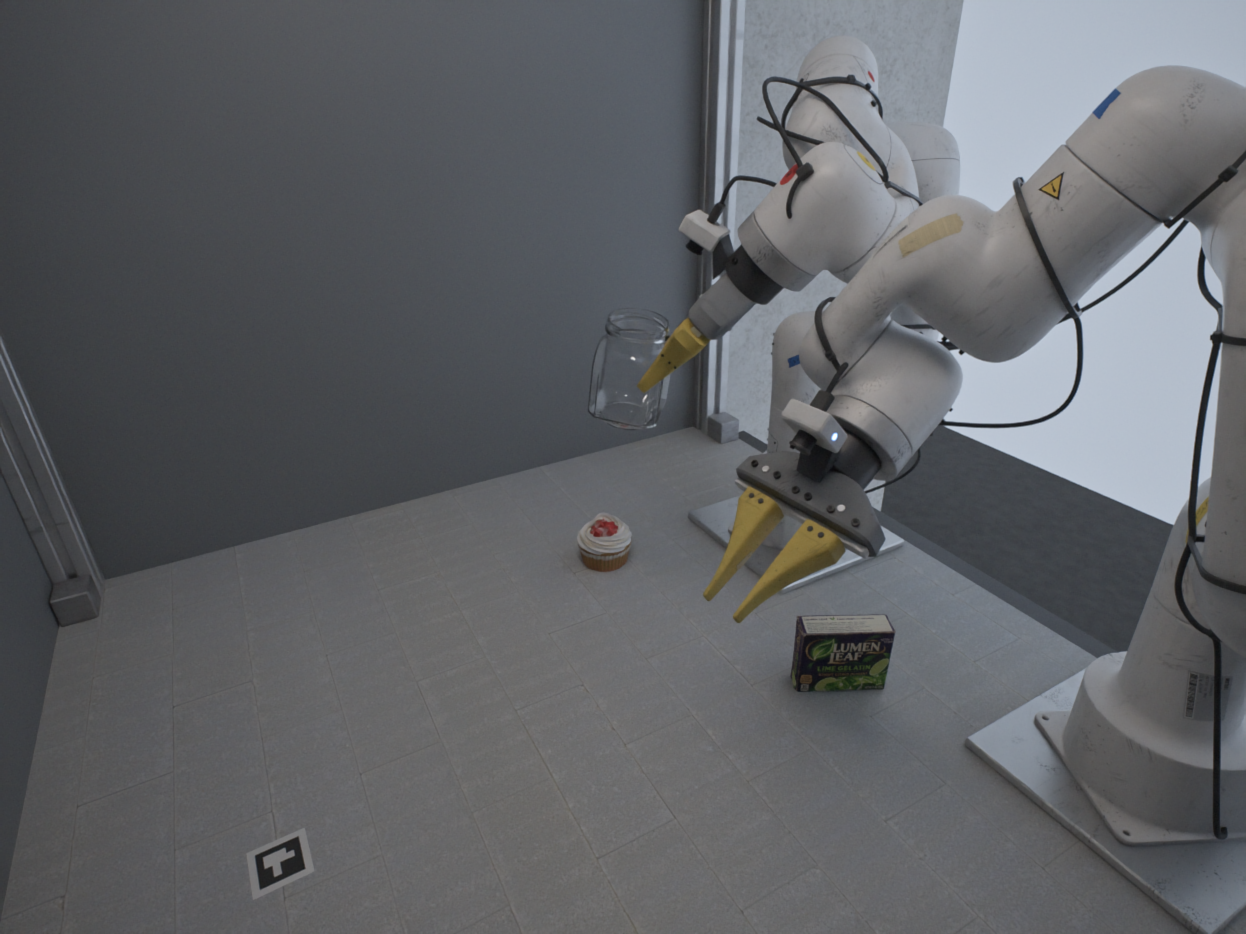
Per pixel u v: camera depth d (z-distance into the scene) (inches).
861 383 21.91
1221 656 19.53
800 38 45.88
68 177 28.96
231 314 33.61
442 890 21.56
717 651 30.30
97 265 30.50
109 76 28.37
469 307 38.92
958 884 21.43
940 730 26.45
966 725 26.63
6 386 29.33
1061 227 17.96
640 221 41.80
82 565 33.27
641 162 40.42
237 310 33.67
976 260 19.19
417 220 35.93
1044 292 18.79
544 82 36.27
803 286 24.78
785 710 27.42
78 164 28.95
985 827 23.03
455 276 37.91
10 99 27.28
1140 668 22.13
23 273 29.44
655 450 46.73
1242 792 21.22
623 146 39.55
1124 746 22.08
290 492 38.17
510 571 35.50
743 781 24.70
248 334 34.28
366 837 23.12
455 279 37.97
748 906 20.98
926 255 19.61
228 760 25.86
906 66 50.76
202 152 30.72
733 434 47.50
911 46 50.31
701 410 48.75
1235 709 20.91
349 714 27.64
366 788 24.73
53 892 21.73
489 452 42.93
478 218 37.32
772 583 20.90
